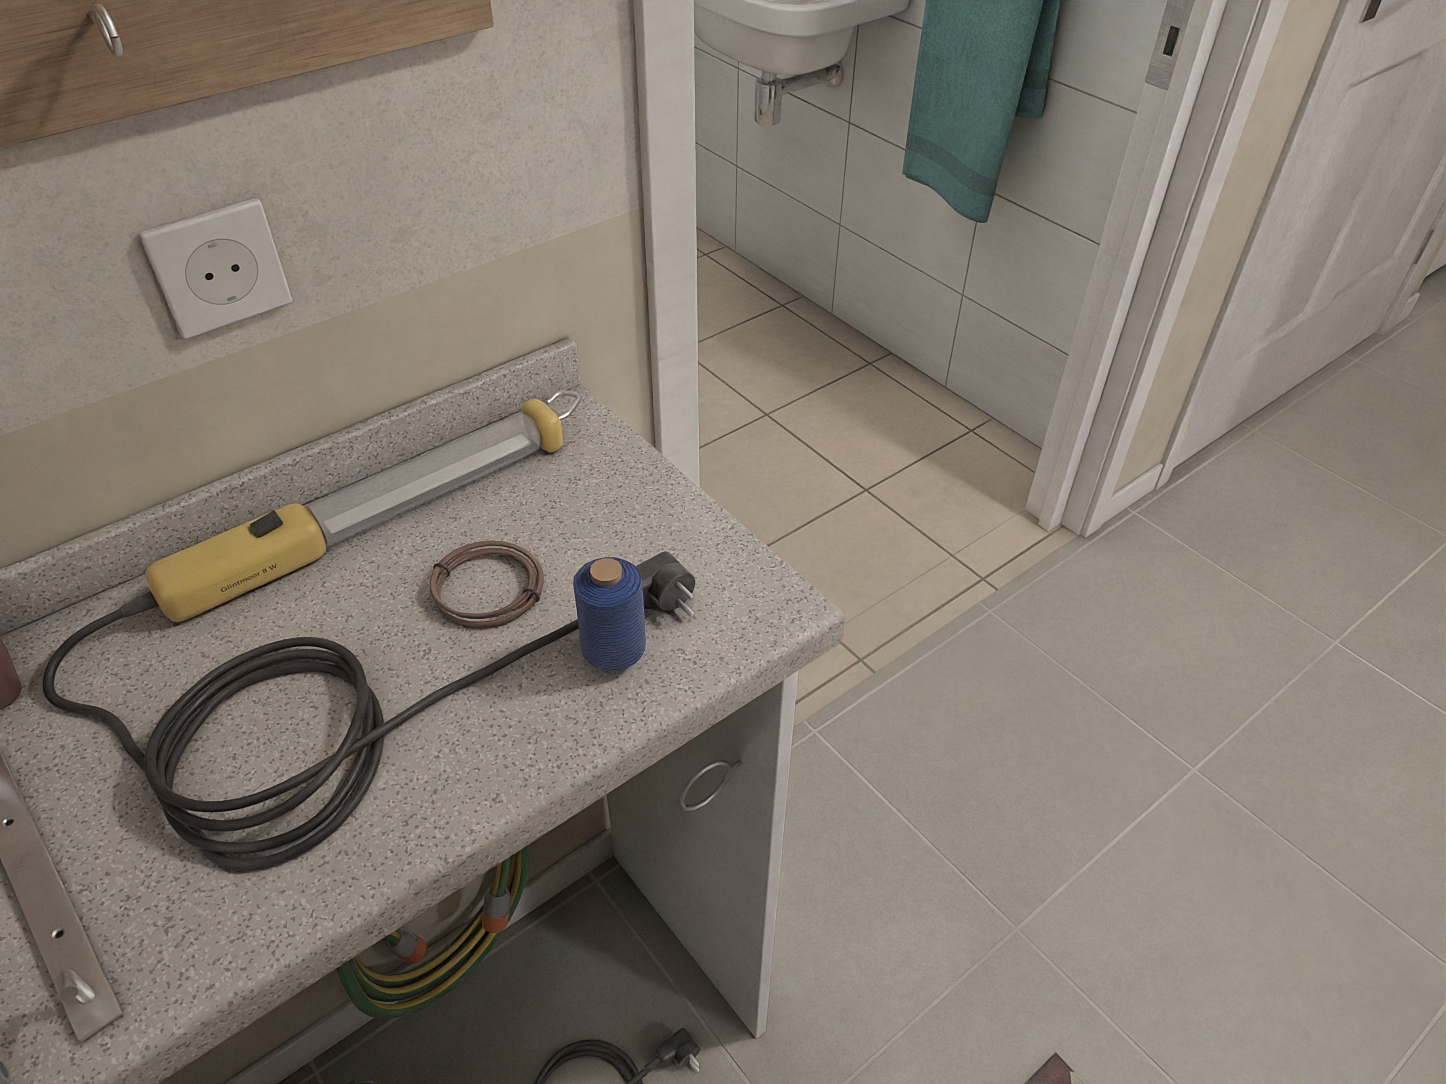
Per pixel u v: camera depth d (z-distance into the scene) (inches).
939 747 71.26
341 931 25.47
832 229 103.06
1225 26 59.35
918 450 93.45
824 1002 59.14
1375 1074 56.62
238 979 24.51
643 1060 56.90
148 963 24.76
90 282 28.36
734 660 31.31
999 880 64.43
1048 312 86.33
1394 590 81.84
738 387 99.88
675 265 40.60
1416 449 93.97
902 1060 56.98
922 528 86.38
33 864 26.29
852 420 96.43
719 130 110.40
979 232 88.45
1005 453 93.29
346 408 35.61
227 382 32.41
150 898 25.91
